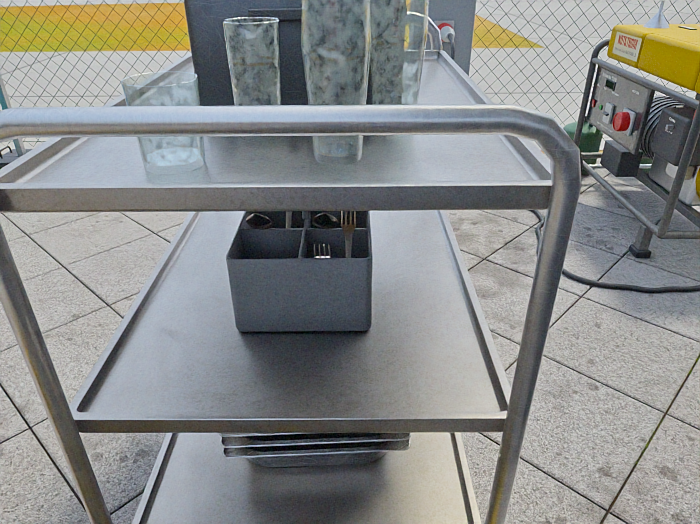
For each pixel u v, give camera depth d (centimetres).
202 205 50.0
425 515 87.6
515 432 61.6
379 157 60.5
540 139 44.3
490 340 76.9
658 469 127.1
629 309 183.9
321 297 78.0
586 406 144.9
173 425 64.9
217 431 65.4
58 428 61.6
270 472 95.1
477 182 49.4
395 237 108.5
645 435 136.0
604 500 120.0
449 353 76.9
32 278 205.1
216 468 96.0
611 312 182.6
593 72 258.4
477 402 68.5
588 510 117.9
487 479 125.1
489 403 68.3
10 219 252.0
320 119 43.4
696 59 185.9
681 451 131.6
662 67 206.2
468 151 62.1
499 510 68.9
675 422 139.7
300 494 91.2
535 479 125.0
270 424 64.7
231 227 113.1
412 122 43.4
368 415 64.6
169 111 43.6
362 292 77.5
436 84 94.0
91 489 67.8
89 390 69.3
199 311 86.5
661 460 129.3
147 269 210.1
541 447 133.0
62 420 61.3
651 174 238.0
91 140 67.0
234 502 90.0
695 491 121.8
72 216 253.7
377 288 92.0
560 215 47.7
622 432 136.9
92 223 246.9
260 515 87.8
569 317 180.3
